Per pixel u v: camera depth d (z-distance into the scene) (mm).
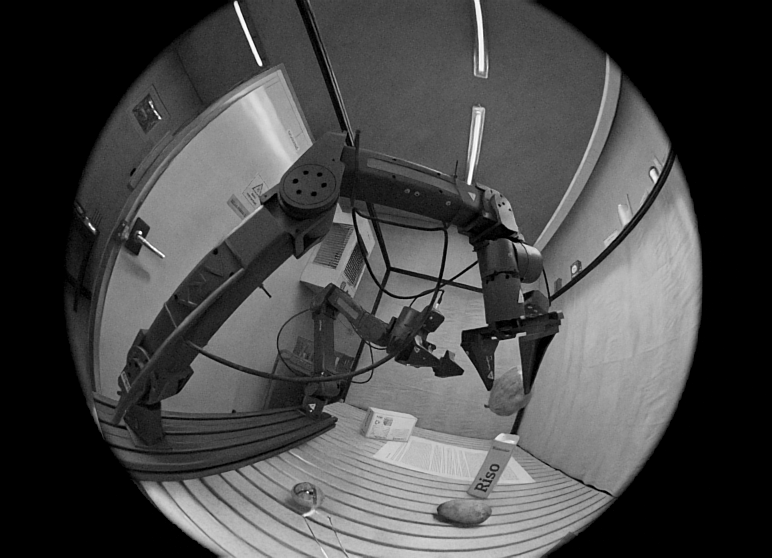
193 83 891
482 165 1699
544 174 1425
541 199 1696
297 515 140
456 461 505
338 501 218
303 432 403
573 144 966
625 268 351
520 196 1811
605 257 468
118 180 612
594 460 181
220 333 916
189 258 667
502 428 826
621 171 605
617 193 725
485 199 265
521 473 362
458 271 2477
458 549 88
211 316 144
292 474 252
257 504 126
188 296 134
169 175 437
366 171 218
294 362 1531
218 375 901
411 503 246
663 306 139
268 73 651
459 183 261
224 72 937
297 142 1184
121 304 317
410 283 1232
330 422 555
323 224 208
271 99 801
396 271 1243
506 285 245
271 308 1434
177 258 601
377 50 901
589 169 293
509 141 1328
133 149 641
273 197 181
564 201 431
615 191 747
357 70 1118
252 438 266
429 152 1799
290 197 168
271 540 63
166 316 120
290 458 308
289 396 1836
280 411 471
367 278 2607
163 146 404
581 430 336
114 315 275
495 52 629
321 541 98
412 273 1223
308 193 174
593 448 223
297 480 240
